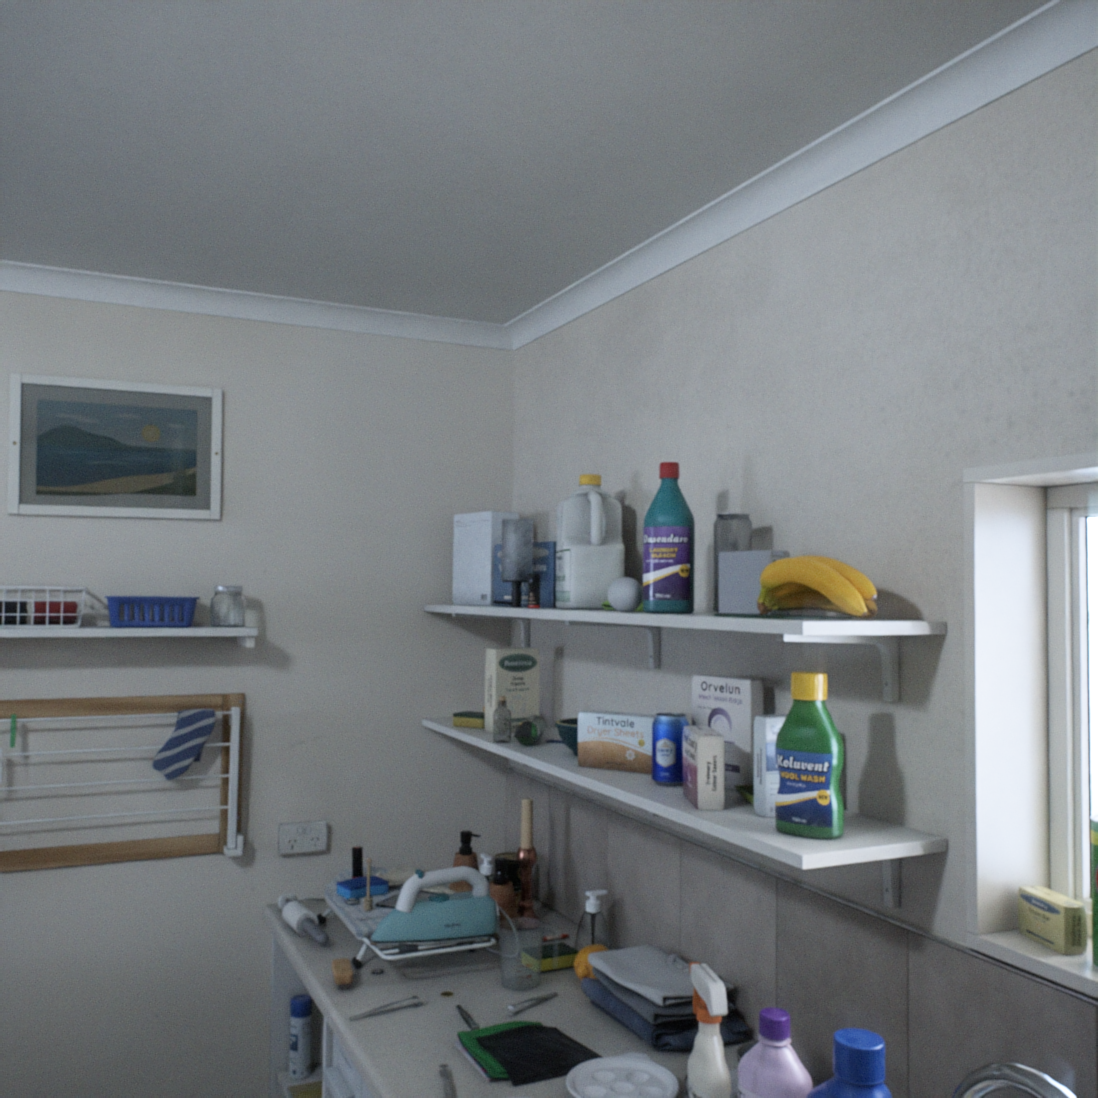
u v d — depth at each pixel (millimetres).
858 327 1646
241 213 2023
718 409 1992
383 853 2700
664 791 1770
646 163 1766
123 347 2479
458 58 1426
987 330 1415
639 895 2185
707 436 2023
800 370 1773
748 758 1763
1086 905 1407
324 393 2678
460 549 2694
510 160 1761
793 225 1802
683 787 1737
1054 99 1329
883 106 1537
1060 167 1318
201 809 2464
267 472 2610
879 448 1596
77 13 1326
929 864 1480
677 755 1811
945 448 1476
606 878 2319
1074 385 1291
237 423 2584
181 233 2141
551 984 2069
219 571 2553
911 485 1533
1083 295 1283
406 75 1475
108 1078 2408
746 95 1522
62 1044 2371
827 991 1652
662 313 2190
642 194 1904
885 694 1546
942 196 1495
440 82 1494
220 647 2548
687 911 2019
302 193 1918
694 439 2065
